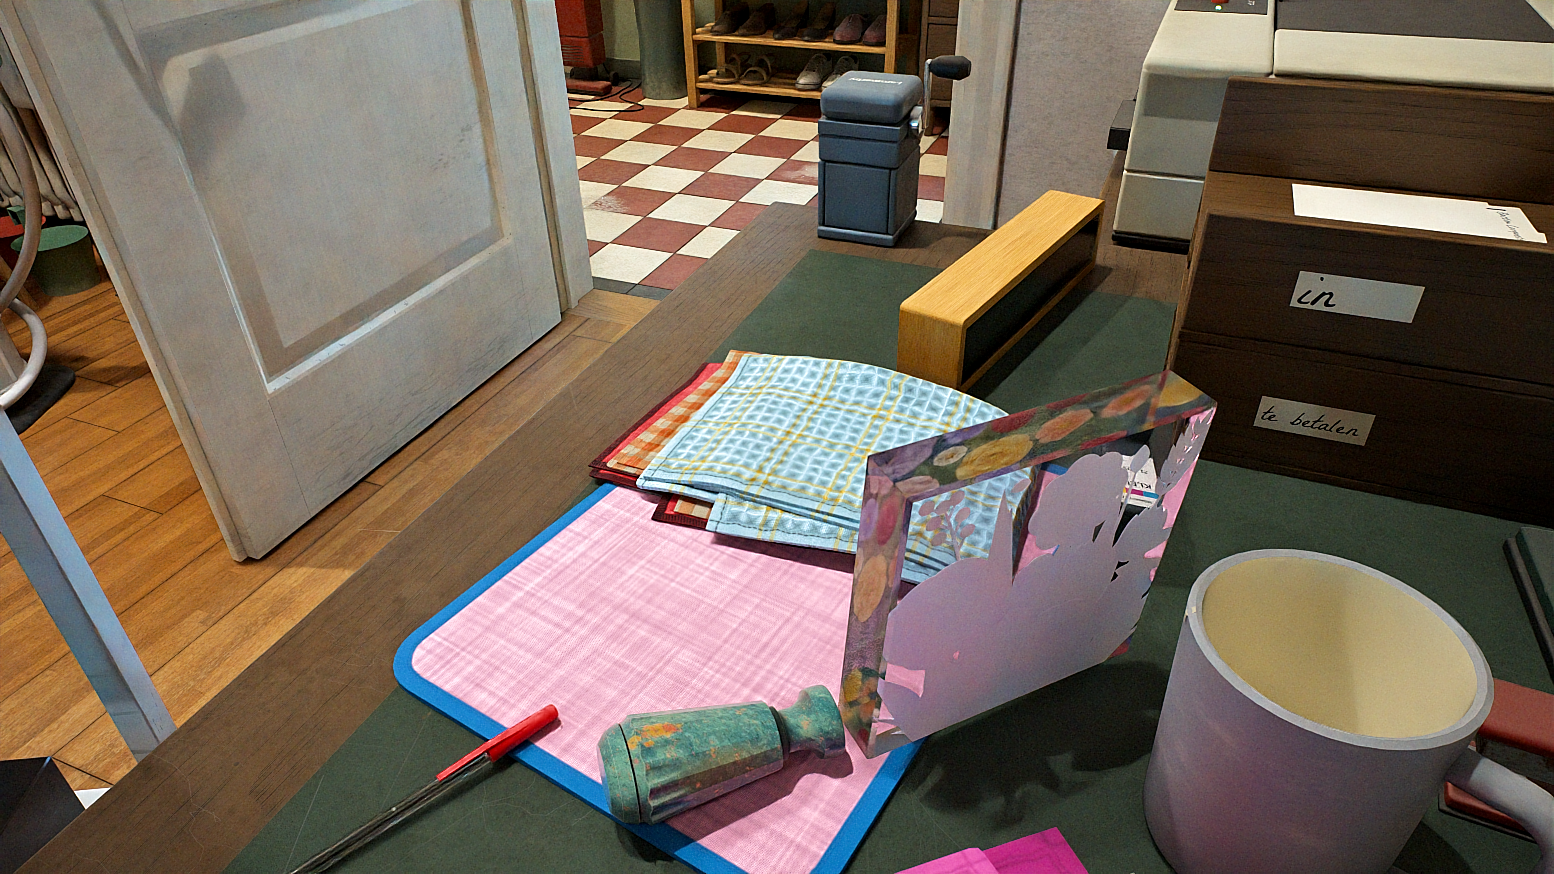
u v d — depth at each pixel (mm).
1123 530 357
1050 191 712
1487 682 275
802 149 3299
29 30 1161
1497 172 616
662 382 607
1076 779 364
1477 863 334
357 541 1657
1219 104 744
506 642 423
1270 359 484
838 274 729
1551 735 325
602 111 3721
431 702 397
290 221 1538
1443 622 297
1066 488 325
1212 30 814
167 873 342
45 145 2518
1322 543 469
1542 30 782
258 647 1460
